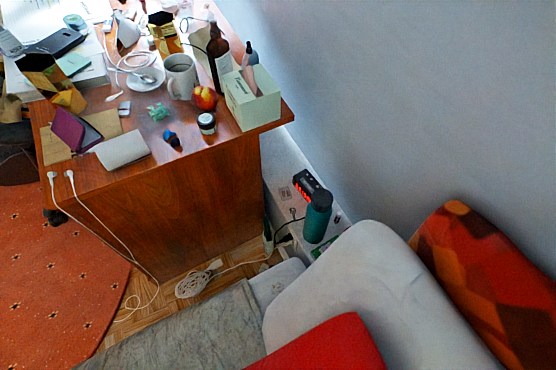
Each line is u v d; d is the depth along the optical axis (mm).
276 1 911
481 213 535
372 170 784
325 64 795
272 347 696
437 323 477
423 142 590
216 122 834
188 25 1051
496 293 457
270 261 1378
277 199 1067
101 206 782
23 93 838
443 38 473
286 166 1146
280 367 516
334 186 1034
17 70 871
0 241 1411
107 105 858
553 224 440
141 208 863
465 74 463
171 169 798
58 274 1332
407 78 565
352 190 927
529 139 421
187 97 865
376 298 526
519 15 382
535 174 432
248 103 745
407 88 574
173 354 741
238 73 794
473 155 504
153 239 1017
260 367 557
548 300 425
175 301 1283
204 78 929
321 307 600
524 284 437
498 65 419
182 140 797
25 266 1352
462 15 437
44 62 780
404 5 514
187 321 782
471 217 488
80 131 730
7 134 1012
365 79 673
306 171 1063
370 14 589
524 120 417
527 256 493
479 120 471
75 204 735
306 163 1155
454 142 527
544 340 426
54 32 941
